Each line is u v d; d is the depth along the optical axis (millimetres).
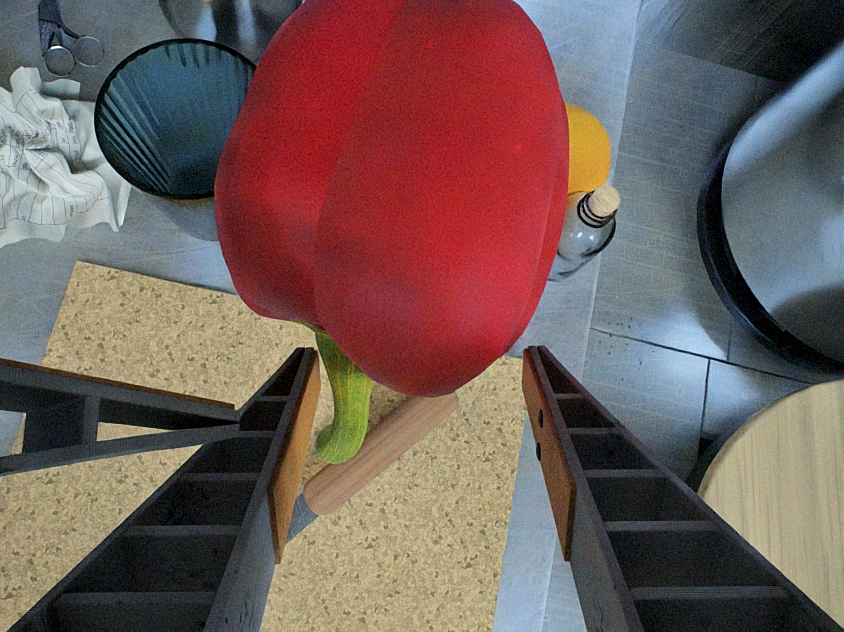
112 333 432
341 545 422
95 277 438
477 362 130
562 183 158
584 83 524
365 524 426
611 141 516
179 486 118
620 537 106
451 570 427
